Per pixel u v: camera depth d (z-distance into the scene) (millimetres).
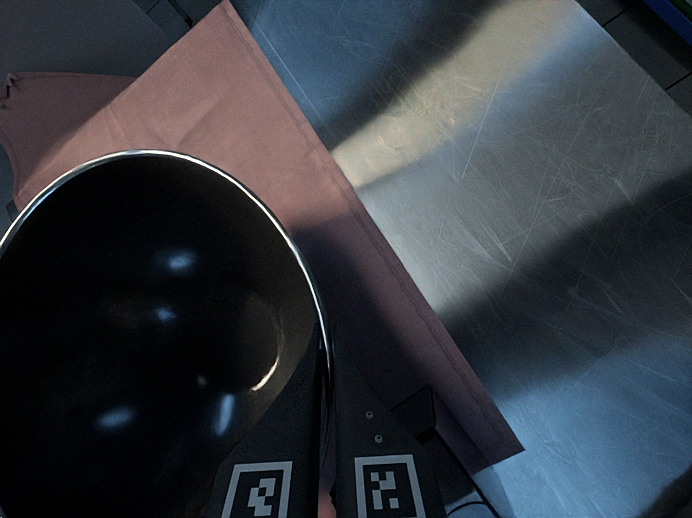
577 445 209
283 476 90
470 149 241
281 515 81
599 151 218
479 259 233
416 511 81
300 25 288
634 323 206
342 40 276
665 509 195
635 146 212
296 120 281
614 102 218
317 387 122
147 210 234
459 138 243
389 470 89
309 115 279
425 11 258
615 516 201
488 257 232
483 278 232
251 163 290
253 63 298
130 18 474
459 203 240
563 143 224
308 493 88
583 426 209
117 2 451
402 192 252
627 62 217
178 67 320
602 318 211
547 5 233
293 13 291
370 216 257
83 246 235
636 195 210
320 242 267
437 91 251
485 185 236
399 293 246
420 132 252
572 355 214
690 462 193
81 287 247
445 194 243
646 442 200
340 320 257
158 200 226
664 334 201
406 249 248
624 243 210
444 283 239
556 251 221
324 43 280
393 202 254
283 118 285
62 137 379
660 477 197
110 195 214
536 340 220
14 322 220
